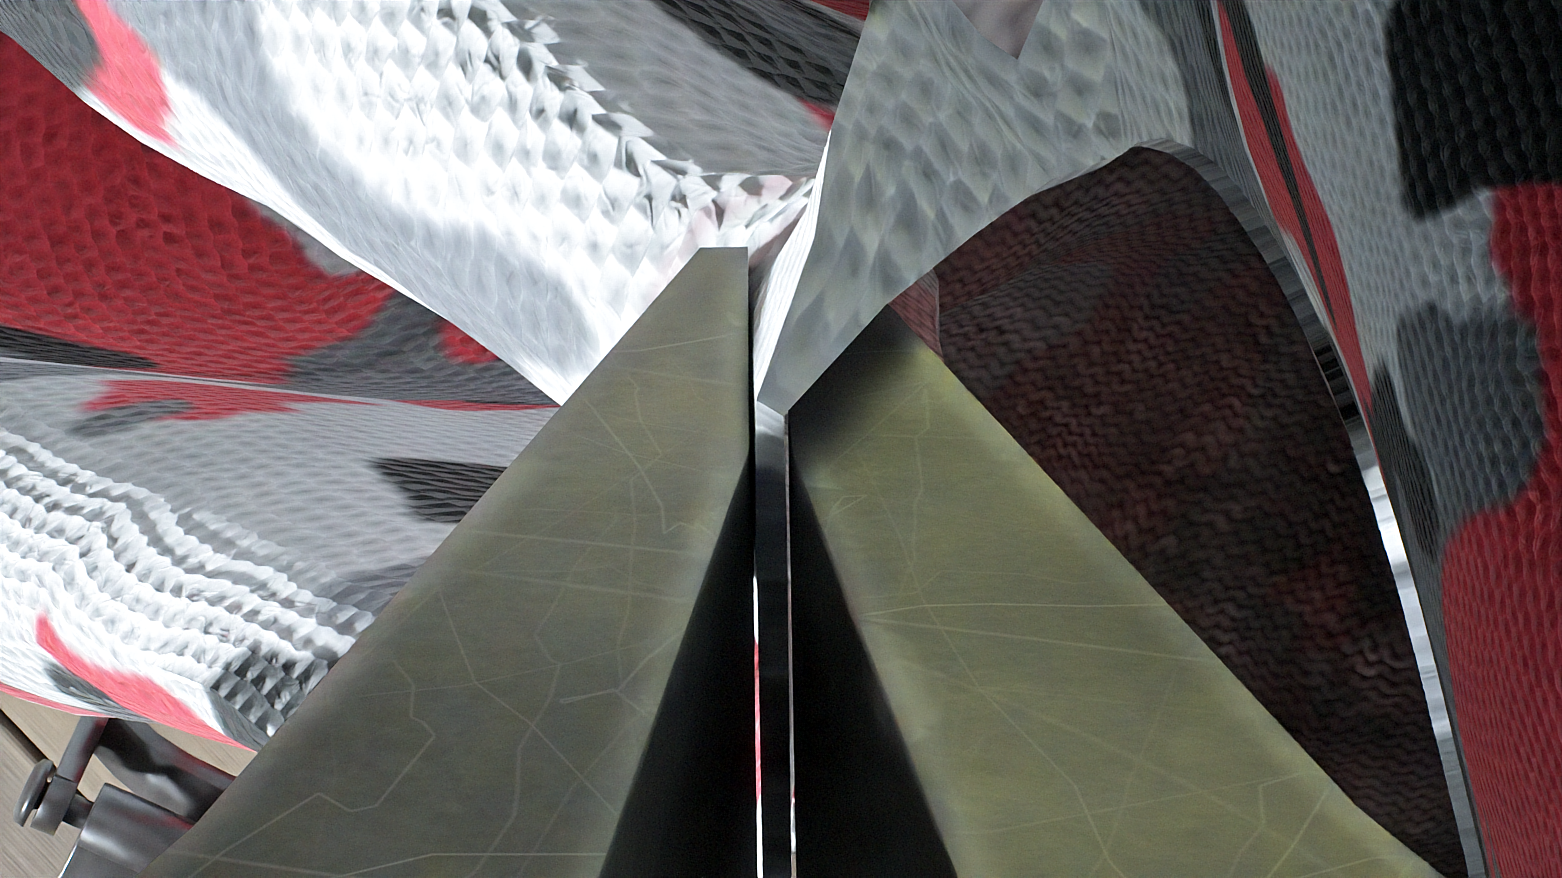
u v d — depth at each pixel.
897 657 0.099
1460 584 0.273
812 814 0.114
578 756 0.095
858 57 0.123
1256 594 0.324
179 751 0.300
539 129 0.139
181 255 0.278
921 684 0.098
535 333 0.140
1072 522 0.106
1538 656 0.286
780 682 0.117
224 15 0.156
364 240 0.153
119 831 0.291
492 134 0.141
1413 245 0.275
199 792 0.300
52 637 0.200
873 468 0.109
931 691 0.097
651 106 0.139
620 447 0.111
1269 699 0.324
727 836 0.112
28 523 0.205
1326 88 0.265
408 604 0.102
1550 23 0.281
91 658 0.197
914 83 0.124
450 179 0.143
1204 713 0.096
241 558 0.192
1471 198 0.280
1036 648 0.099
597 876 0.090
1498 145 0.281
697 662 0.103
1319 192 0.256
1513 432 0.283
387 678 0.098
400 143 0.146
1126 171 0.297
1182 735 0.095
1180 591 0.324
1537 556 0.286
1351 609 0.326
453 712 0.097
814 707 0.111
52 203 0.275
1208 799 0.092
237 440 0.212
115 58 0.171
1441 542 0.270
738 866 0.115
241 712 0.179
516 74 0.142
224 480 0.203
